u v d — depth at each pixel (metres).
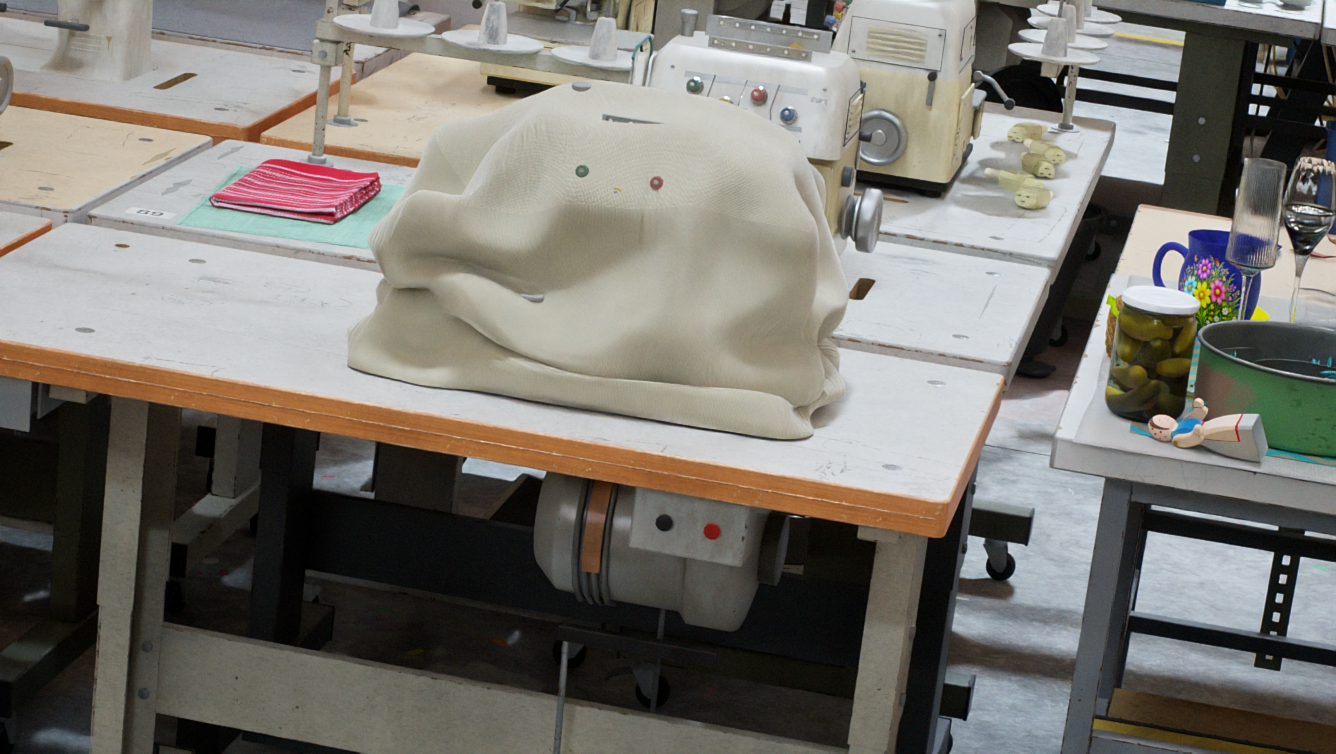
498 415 3.499
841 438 3.563
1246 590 5.749
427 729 3.979
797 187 3.606
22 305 3.703
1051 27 4.926
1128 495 3.618
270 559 4.497
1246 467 3.555
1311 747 4.321
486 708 3.957
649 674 4.862
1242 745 4.170
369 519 4.586
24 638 4.507
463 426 3.472
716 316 3.520
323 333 3.734
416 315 3.583
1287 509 3.587
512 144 3.580
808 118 4.122
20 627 4.901
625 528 3.706
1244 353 3.831
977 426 3.671
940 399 3.763
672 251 3.512
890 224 4.626
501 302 3.545
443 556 4.576
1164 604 5.624
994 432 6.545
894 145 4.766
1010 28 7.232
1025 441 6.508
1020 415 6.689
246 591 5.169
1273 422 3.626
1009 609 5.507
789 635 4.498
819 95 4.122
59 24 4.939
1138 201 8.931
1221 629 4.806
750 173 3.526
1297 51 10.045
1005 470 6.297
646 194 3.535
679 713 4.878
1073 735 3.695
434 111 5.004
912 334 4.037
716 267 3.530
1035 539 5.897
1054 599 5.584
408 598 5.225
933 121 4.786
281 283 3.928
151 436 3.960
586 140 3.572
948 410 3.722
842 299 3.662
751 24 4.240
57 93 4.849
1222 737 4.190
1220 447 3.582
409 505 4.982
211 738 4.303
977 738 4.915
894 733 3.819
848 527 4.742
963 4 4.858
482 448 3.473
